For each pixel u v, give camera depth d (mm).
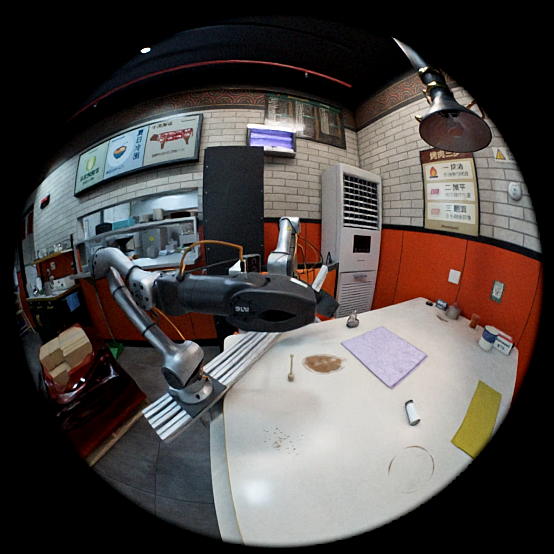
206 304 233
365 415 304
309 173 1407
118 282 289
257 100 1038
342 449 228
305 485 155
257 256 367
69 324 770
